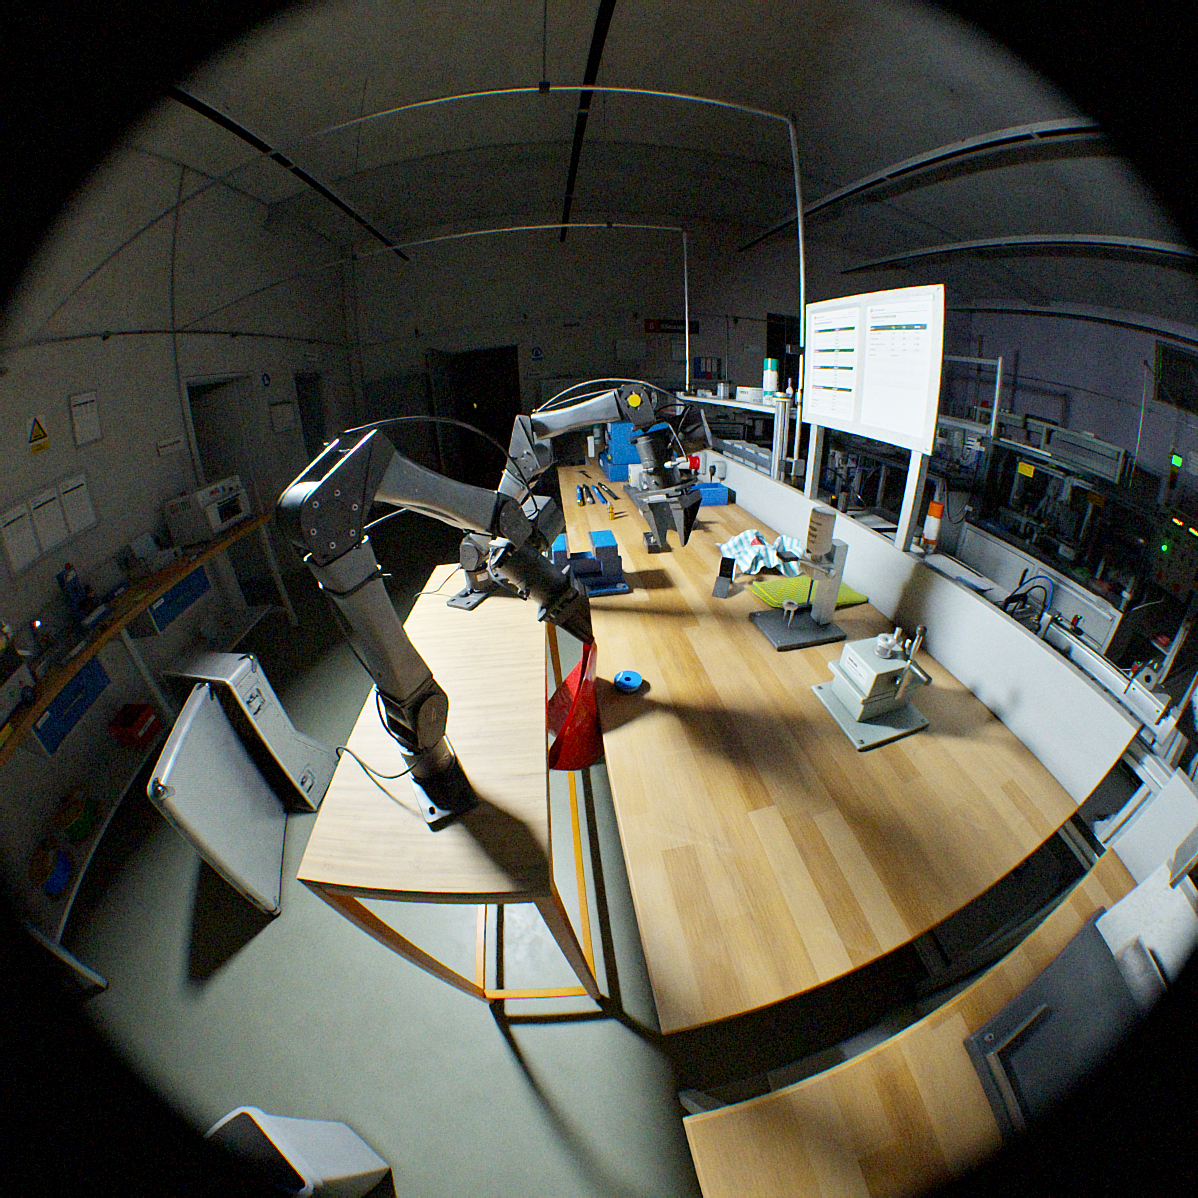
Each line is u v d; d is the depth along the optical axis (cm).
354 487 32.4
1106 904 19.0
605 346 509.5
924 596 75.0
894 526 161.5
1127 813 26.4
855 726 59.0
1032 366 425.3
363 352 452.0
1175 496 211.1
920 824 42.2
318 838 40.3
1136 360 215.0
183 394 178.6
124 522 139.1
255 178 148.5
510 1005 79.9
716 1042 68.8
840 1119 13.7
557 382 488.2
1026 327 405.5
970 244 232.2
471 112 171.9
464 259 418.7
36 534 68.9
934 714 59.4
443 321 456.1
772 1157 11.8
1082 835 34.6
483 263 426.5
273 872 98.9
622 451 200.6
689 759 57.8
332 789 47.5
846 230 390.5
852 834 43.4
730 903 38.1
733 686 71.4
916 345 61.7
